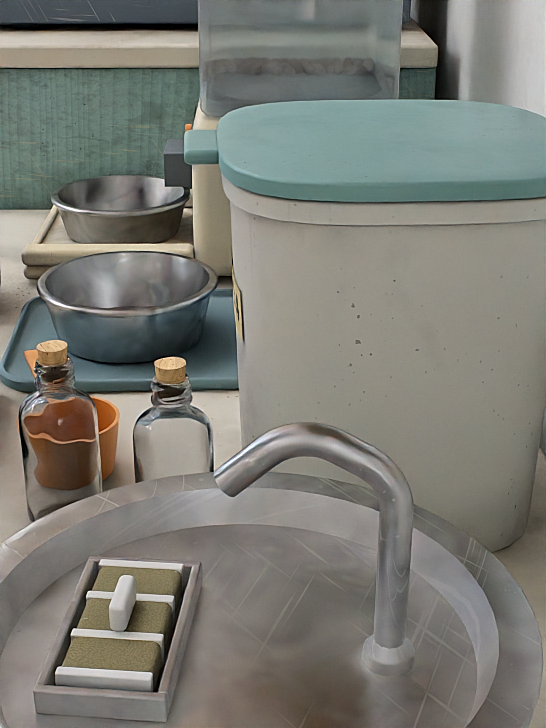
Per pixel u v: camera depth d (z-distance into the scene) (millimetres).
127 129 1112
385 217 492
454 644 405
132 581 401
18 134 1113
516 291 519
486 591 410
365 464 361
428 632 411
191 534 469
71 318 776
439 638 408
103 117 1107
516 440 558
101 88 1096
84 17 1143
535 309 528
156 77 1092
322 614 420
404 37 1118
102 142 1117
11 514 618
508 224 502
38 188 1135
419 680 387
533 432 566
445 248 504
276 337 531
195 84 1095
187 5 1139
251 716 371
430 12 1273
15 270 974
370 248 502
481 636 400
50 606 424
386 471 362
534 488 644
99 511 459
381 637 388
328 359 526
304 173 493
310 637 408
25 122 1108
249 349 552
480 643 399
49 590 433
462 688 383
